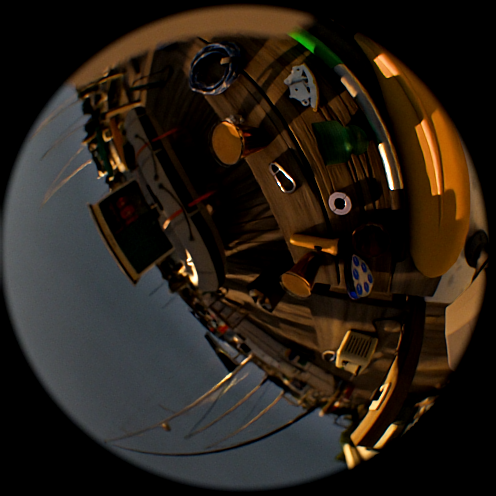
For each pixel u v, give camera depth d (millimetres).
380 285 248
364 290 225
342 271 331
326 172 225
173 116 1233
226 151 237
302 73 98
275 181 328
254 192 1281
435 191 57
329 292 502
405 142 68
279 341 4555
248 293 3286
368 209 200
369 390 1835
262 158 307
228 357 6463
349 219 245
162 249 3793
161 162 1025
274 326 3607
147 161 994
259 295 1440
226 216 1908
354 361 333
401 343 182
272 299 1336
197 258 1413
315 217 309
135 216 3721
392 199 135
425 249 109
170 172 1087
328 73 74
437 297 115
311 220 323
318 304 562
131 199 3665
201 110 954
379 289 254
